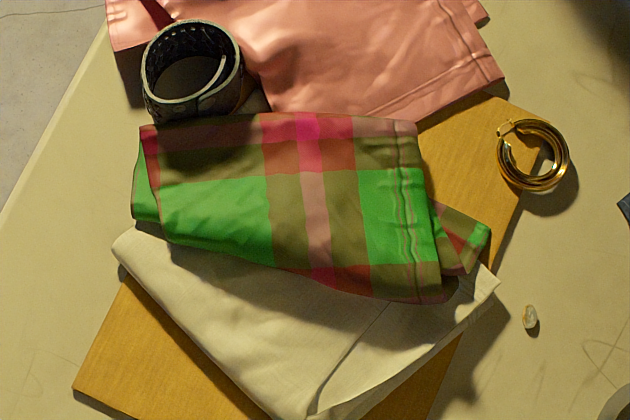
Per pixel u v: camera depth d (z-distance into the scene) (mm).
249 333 1019
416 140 1045
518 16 1096
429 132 1067
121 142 1067
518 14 1096
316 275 1013
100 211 1054
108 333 1028
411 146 1042
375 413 1016
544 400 1023
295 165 1036
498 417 1020
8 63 1900
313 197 1025
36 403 1019
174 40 1058
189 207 1026
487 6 1097
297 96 1062
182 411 1015
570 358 1031
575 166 1066
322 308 1024
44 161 1063
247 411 1015
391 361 1016
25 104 1886
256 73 1058
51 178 1060
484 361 1030
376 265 1008
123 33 1084
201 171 1039
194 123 1040
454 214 1049
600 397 1024
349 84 1067
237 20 1077
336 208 1022
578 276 1046
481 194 1056
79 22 1915
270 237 1011
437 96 1069
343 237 1012
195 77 1080
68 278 1041
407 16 1086
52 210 1054
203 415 1014
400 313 1026
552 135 1063
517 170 1054
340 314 1024
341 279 1011
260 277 1029
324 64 1063
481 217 1052
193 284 1025
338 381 1013
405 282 1006
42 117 1881
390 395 1019
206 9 1077
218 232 1016
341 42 1069
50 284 1040
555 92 1081
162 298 1021
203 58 1084
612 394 1025
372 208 1026
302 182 1031
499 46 1089
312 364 1015
